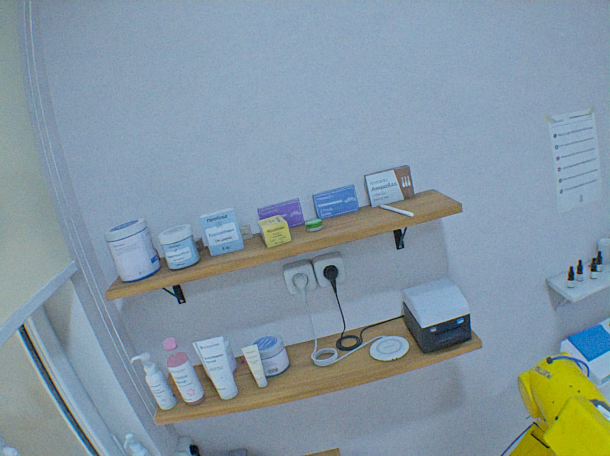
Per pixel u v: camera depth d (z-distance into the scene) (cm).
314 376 98.9
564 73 99.7
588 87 101.2
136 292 89.3
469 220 109.8
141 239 90.8
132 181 100.1
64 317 90.8
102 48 89.9
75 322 91.4
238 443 125.4
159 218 103.3
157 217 103.1
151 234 104.2
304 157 101.9
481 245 112.1
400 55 96.5
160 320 111.1
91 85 92.3
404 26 94.4
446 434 131.6
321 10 92.1
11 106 70.0
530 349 124.5
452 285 98.6
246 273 109.1
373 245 109.6
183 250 90.5
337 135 101.0
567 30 95.9
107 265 105.6
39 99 85.4
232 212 93.4
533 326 121.9
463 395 126.9
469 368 123.8
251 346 97.0
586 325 124.8
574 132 104.8
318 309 113.5
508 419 133.2
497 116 102.3
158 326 111.5
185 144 98.7
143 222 92.1
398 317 114.9
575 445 36.0
